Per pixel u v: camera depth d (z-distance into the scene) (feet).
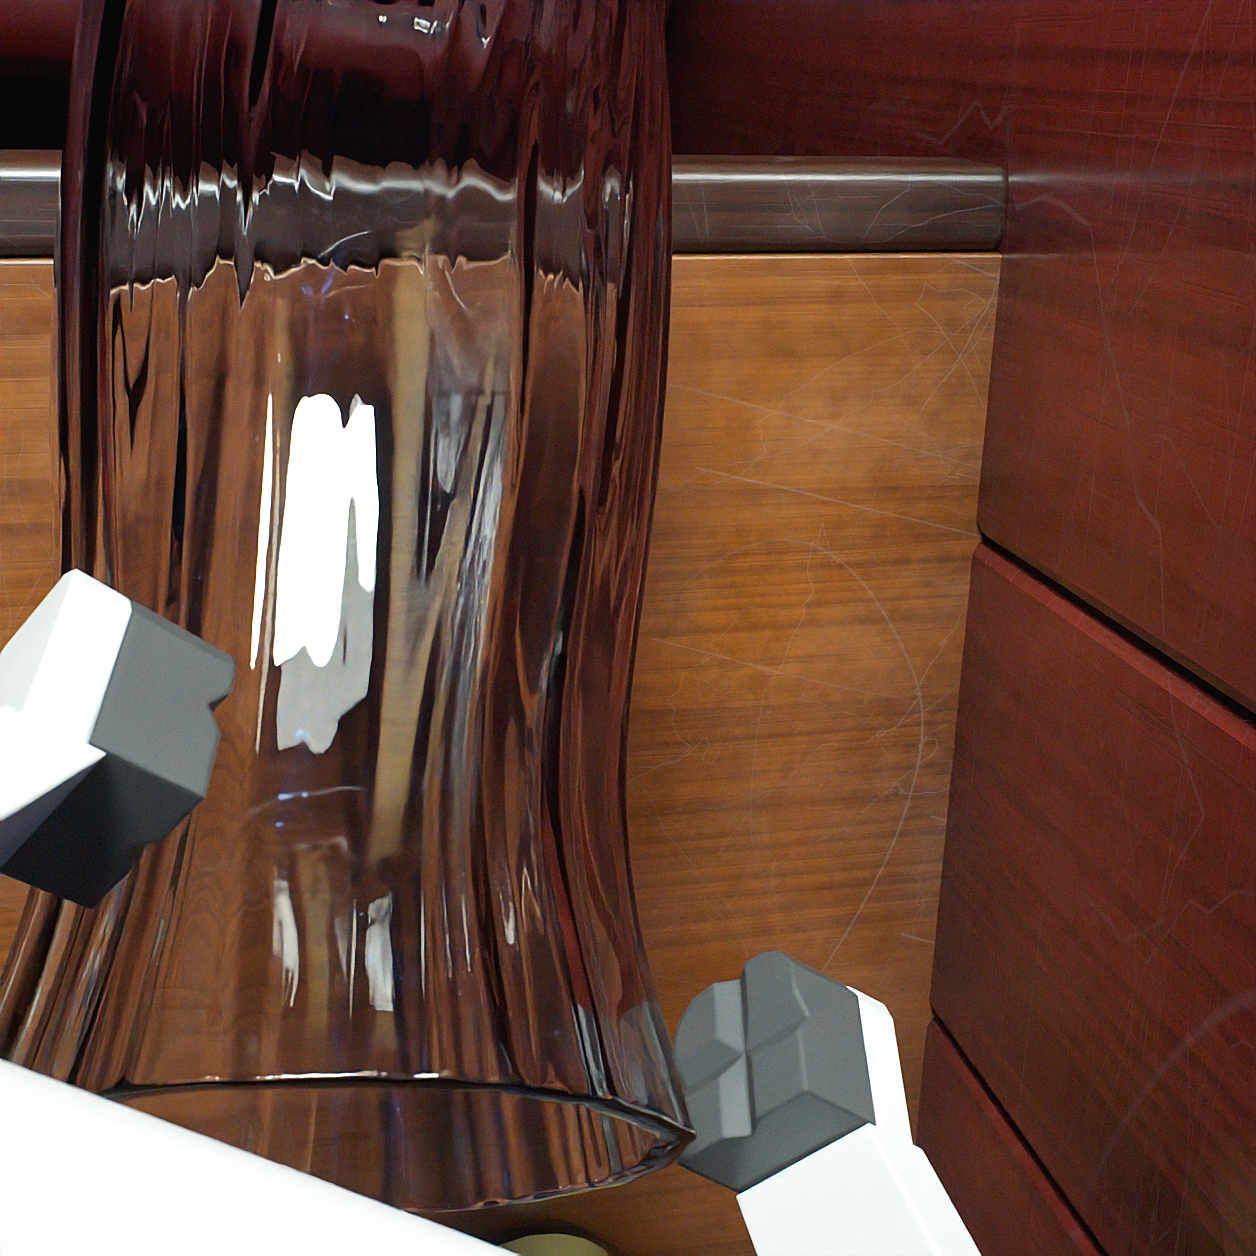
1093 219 1.091
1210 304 0.961
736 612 1.282
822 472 1.258
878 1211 0.482
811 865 1.380
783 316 1.207
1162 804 1.046
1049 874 1.210
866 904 1.407
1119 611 1.086
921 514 1.289
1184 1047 1.037
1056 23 1.125
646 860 1.342
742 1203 0.515
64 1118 0.280
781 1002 0.506
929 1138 1.477
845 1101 0.486
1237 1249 0.990
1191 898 1.019
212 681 0.407
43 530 1.139
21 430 1.112
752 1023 0.512
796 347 1.218
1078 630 1.144
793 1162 0.504
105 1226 0.271
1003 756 1.277
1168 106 0.993
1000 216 1.218
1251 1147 0.969
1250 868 0.954
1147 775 1.063
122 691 0.384
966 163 1.223
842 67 1.539
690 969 1.389
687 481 1.235
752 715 1.317
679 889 1.359
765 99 1.777
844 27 1.528
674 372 1.203
